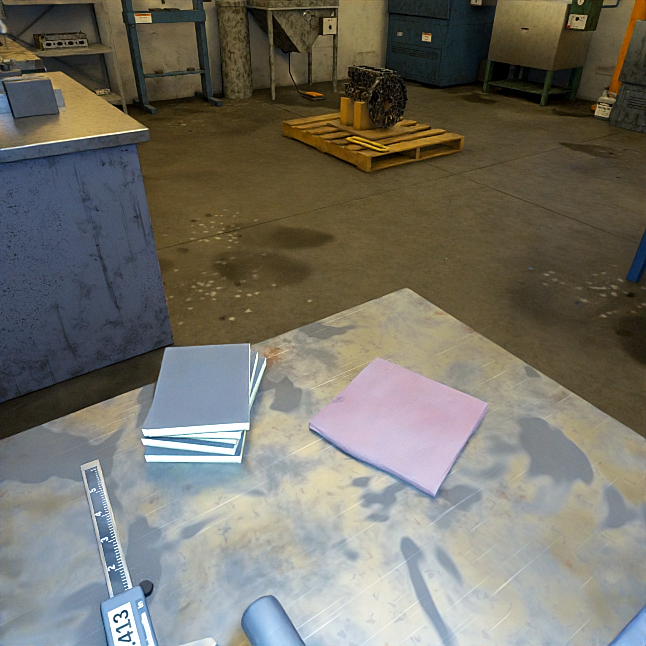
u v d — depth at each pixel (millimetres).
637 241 2941
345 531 432
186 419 469
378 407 538
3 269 1604
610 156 4275
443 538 427
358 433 508
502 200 3437
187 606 380
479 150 4373
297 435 519
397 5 6654
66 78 2317
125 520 438
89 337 1876
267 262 2682
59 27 5011
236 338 2134
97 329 1879
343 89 6469
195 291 2437
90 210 1669
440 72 6467
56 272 1700
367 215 3204
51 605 379
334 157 4167
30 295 1688
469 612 378
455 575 401
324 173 3843
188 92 5981
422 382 575
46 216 1603
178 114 5296
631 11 5467
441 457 487
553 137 4737
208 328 2190
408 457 486
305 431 524
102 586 391
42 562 406
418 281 2538
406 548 420
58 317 1775
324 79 6894
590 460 497
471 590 392
